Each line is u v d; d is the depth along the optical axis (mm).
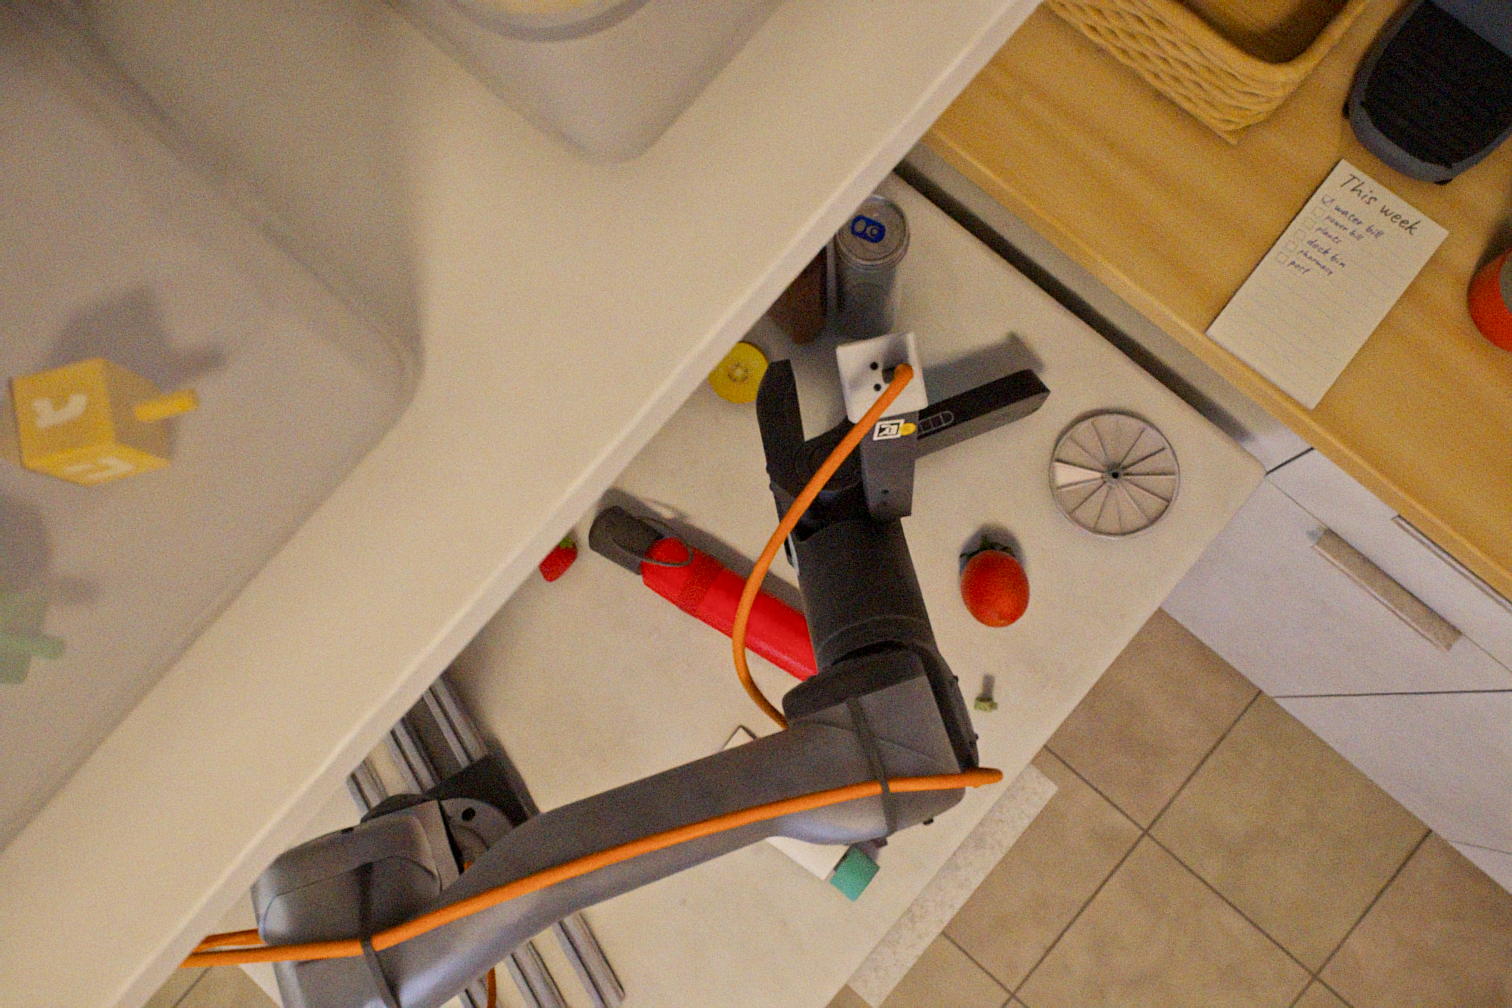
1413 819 1663
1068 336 918
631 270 287
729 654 892
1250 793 1678
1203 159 883
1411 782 1449
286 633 277
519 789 884
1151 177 882
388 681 274
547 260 288
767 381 629
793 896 863
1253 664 1519
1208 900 1659
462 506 280
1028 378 840
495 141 294
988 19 293
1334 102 885
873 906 859
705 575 850
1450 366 850
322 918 393
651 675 892
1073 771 1694
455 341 286
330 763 273
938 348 921
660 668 893
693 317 284
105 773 274
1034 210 885
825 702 433
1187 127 887
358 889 398
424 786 870
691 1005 854
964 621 888
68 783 274
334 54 300
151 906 269
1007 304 924
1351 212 865
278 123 297
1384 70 862
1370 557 1007
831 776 424
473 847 805
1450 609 978
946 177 992
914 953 871
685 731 885
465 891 379
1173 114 889
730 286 285
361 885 390
